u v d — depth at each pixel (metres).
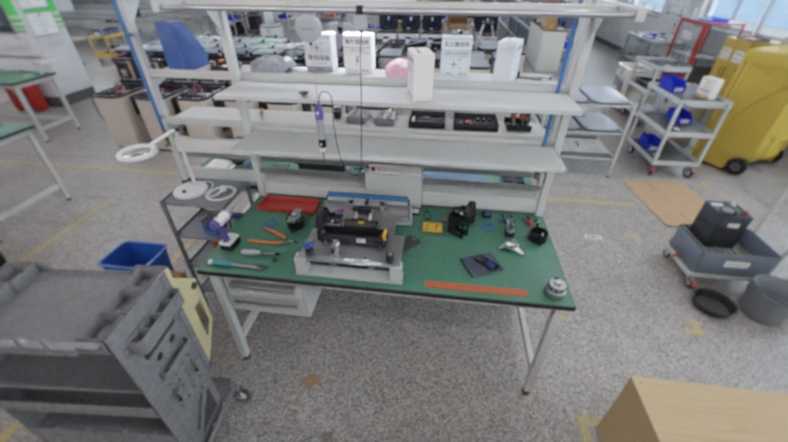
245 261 1.814
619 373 2.160
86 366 1.400
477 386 2.089
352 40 1.984
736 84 4.011
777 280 2.493
